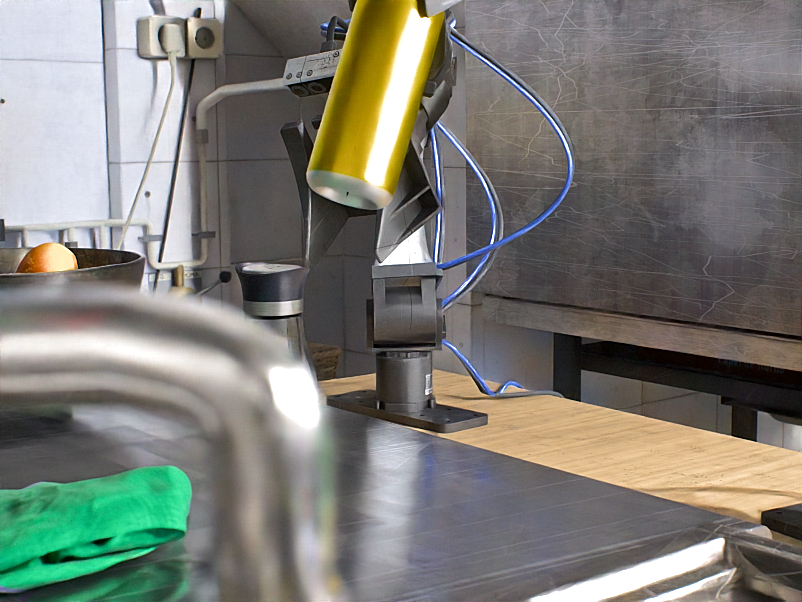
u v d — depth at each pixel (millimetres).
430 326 1345
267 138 2503
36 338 178
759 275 1386
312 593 179
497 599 552
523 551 662
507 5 1656
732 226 1409
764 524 991
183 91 2323
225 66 2429
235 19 2433
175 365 174
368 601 593
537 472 817
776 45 1345
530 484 789
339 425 954
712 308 1440
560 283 1624
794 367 1393
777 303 1371
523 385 1943
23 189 2204
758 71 1365
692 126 1440
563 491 773
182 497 677
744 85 1380
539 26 1614
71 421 976
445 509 737
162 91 2296
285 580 176
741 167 1393
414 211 1059
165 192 2319
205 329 176
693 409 2208
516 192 1673
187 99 2316
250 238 2500
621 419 1372
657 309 1503
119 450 880
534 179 1645
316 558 179
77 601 596
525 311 1718
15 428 954
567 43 1579
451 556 655
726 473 1151
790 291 1357
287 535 176
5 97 2169
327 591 182
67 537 622
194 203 2358
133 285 1044
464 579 621
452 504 747
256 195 2499
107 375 176
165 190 2319
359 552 663
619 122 1524
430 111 1115
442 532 695
